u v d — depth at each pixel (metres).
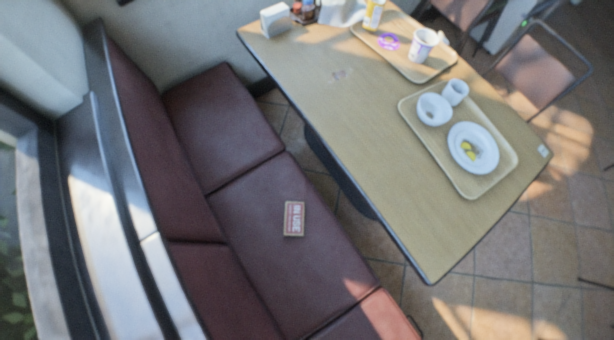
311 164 1.479
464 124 0.728
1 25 0.309
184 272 0.461
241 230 0.902
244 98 1.142
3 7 0.326
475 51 1.812
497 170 0.685
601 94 1.772
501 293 1.162
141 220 0.435
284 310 0.794
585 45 2.068
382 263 1.254
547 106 0.898
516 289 1.164
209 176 0.989
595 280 1.144
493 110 0.781
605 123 1.631
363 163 0.701
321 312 0.793
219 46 1.176
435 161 0.703
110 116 0.533
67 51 0.538
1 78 0.353
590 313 1.069
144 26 0.865
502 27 1.624
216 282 0.558
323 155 1.475
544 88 0.879
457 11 1.121
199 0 0.916
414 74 0.832
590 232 1.268
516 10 1.456
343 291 0.816
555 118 1.635
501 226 1.312
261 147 1.039
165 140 0.820
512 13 1.494
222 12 1.026
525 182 0.673
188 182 0.794
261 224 0.912
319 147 1.496
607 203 1.345
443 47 0.889
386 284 1.211
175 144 0.898
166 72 1.111
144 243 0.418
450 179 0.680
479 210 0.642
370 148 0.720
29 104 0.431
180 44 1.036
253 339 0.539
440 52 0.883
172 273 0.398
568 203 1.354
